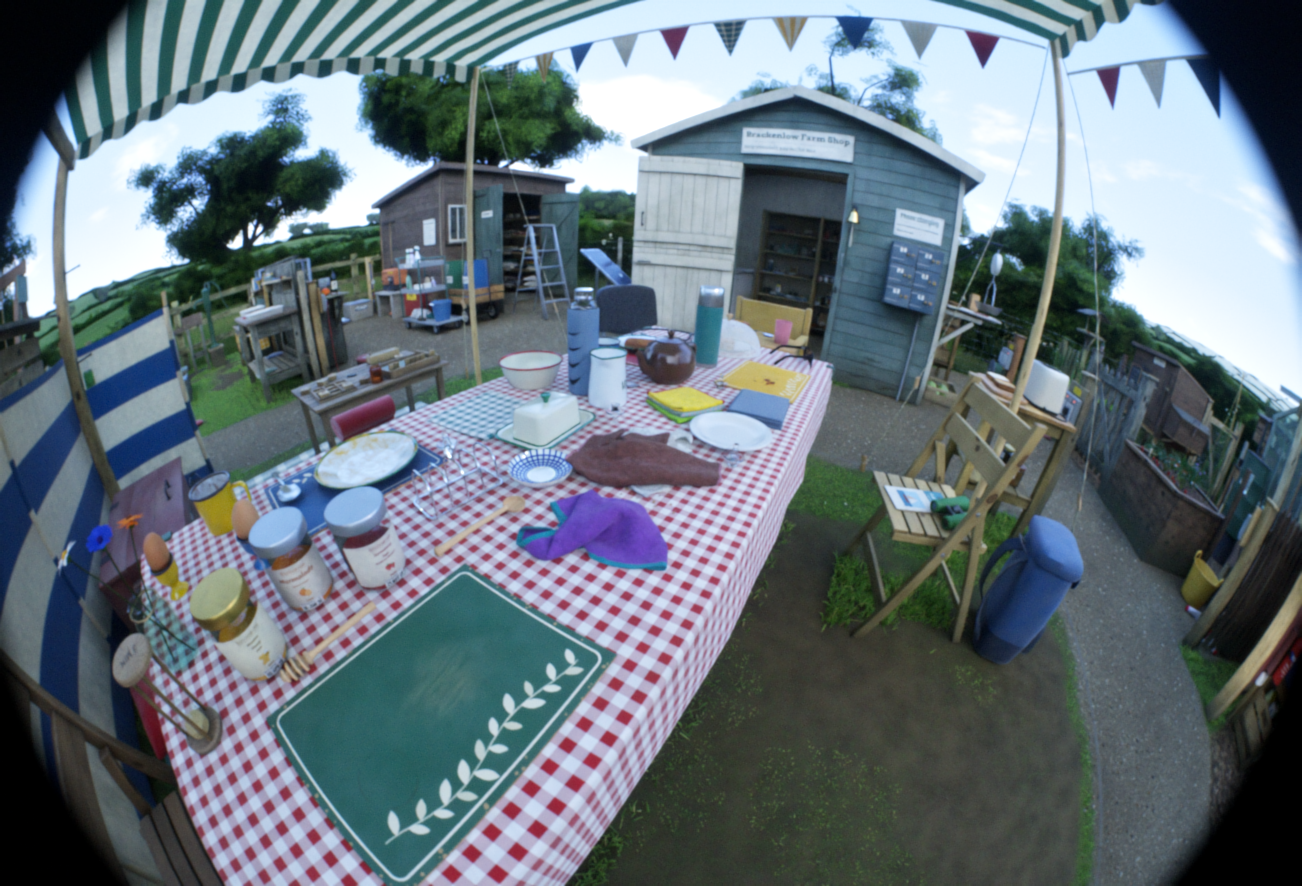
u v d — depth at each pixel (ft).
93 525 1.804
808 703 3.223
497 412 2.716
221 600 0.711
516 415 2.316
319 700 0.833
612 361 2.726
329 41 2.579
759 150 9.996
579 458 2.076
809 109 8.718
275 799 0.510
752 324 6.664
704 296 3.595
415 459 2.102
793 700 3.265
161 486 2.847
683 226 11.576
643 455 2.118
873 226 9.473
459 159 42.758
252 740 0.627
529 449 2.220
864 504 6.206
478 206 17.212
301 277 7.974
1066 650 3.133
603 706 1.032
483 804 0.711
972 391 3.534
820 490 6.529
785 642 3.885
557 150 51.461
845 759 2.664
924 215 8.532
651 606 1.387
